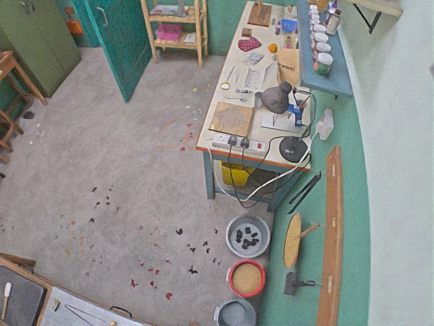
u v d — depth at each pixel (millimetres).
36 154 1950
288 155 1032
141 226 1643
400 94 412
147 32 2345
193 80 2408
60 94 2363
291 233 935
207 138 1081
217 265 1516
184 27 2376
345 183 636
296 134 1121
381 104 490
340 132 741
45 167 1879
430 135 312
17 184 1786
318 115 1041
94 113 2193
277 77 1315
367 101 566
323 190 810
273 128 1130
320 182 860
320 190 842
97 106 2241
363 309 387
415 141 351
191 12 2020
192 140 2019
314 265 720
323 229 727
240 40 1517
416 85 359
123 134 2054
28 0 1628
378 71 514
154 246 1573
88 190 1775
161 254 1547
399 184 382
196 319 1335
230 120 1143
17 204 1689
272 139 1098
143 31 2250
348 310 439
